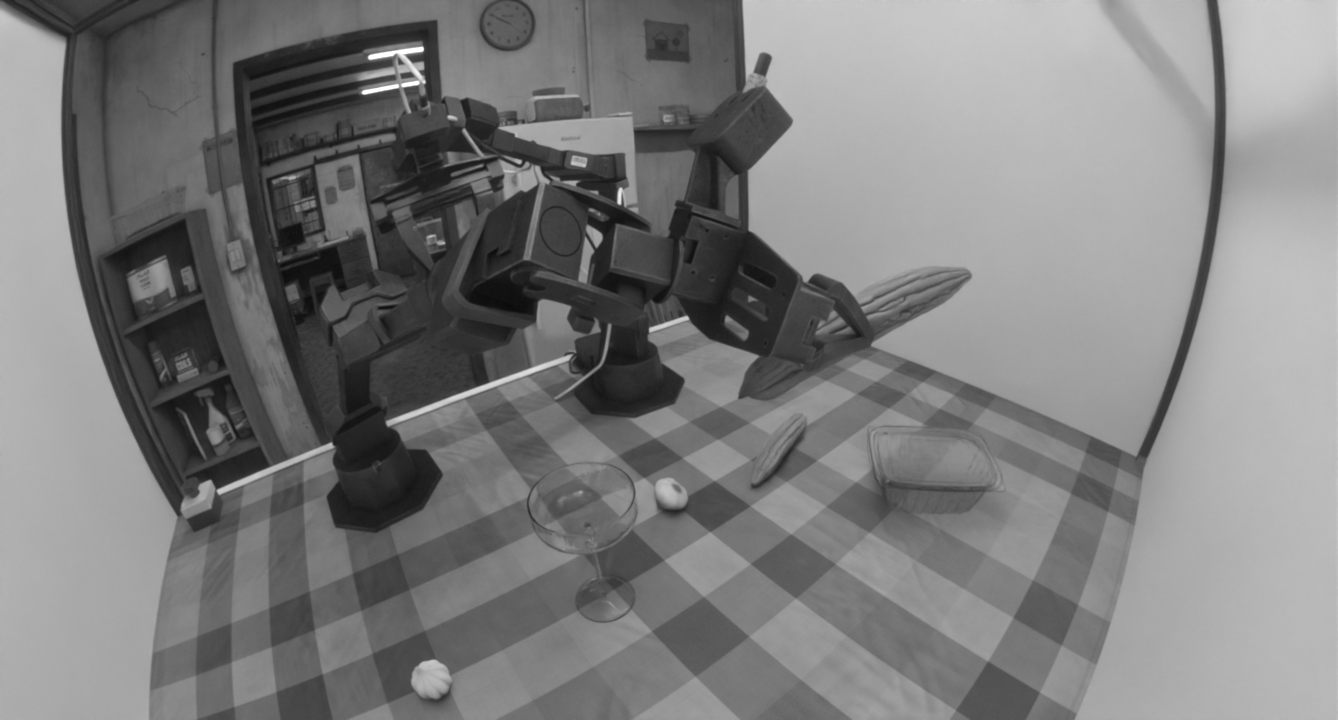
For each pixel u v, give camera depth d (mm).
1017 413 803
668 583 538
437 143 422
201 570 470
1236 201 298
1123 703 212
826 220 1074
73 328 310
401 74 3702
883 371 981
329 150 4562
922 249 906
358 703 361
